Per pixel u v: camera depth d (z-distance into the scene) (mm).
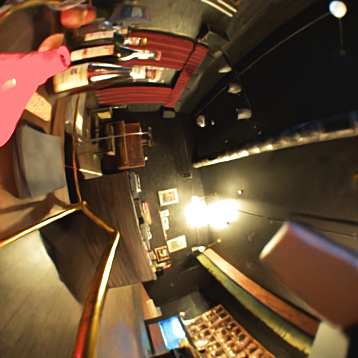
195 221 4478
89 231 1183
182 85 2350
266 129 1746
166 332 1421
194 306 3630
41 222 91
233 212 3150
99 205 1250
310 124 775
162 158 3955
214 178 3797
